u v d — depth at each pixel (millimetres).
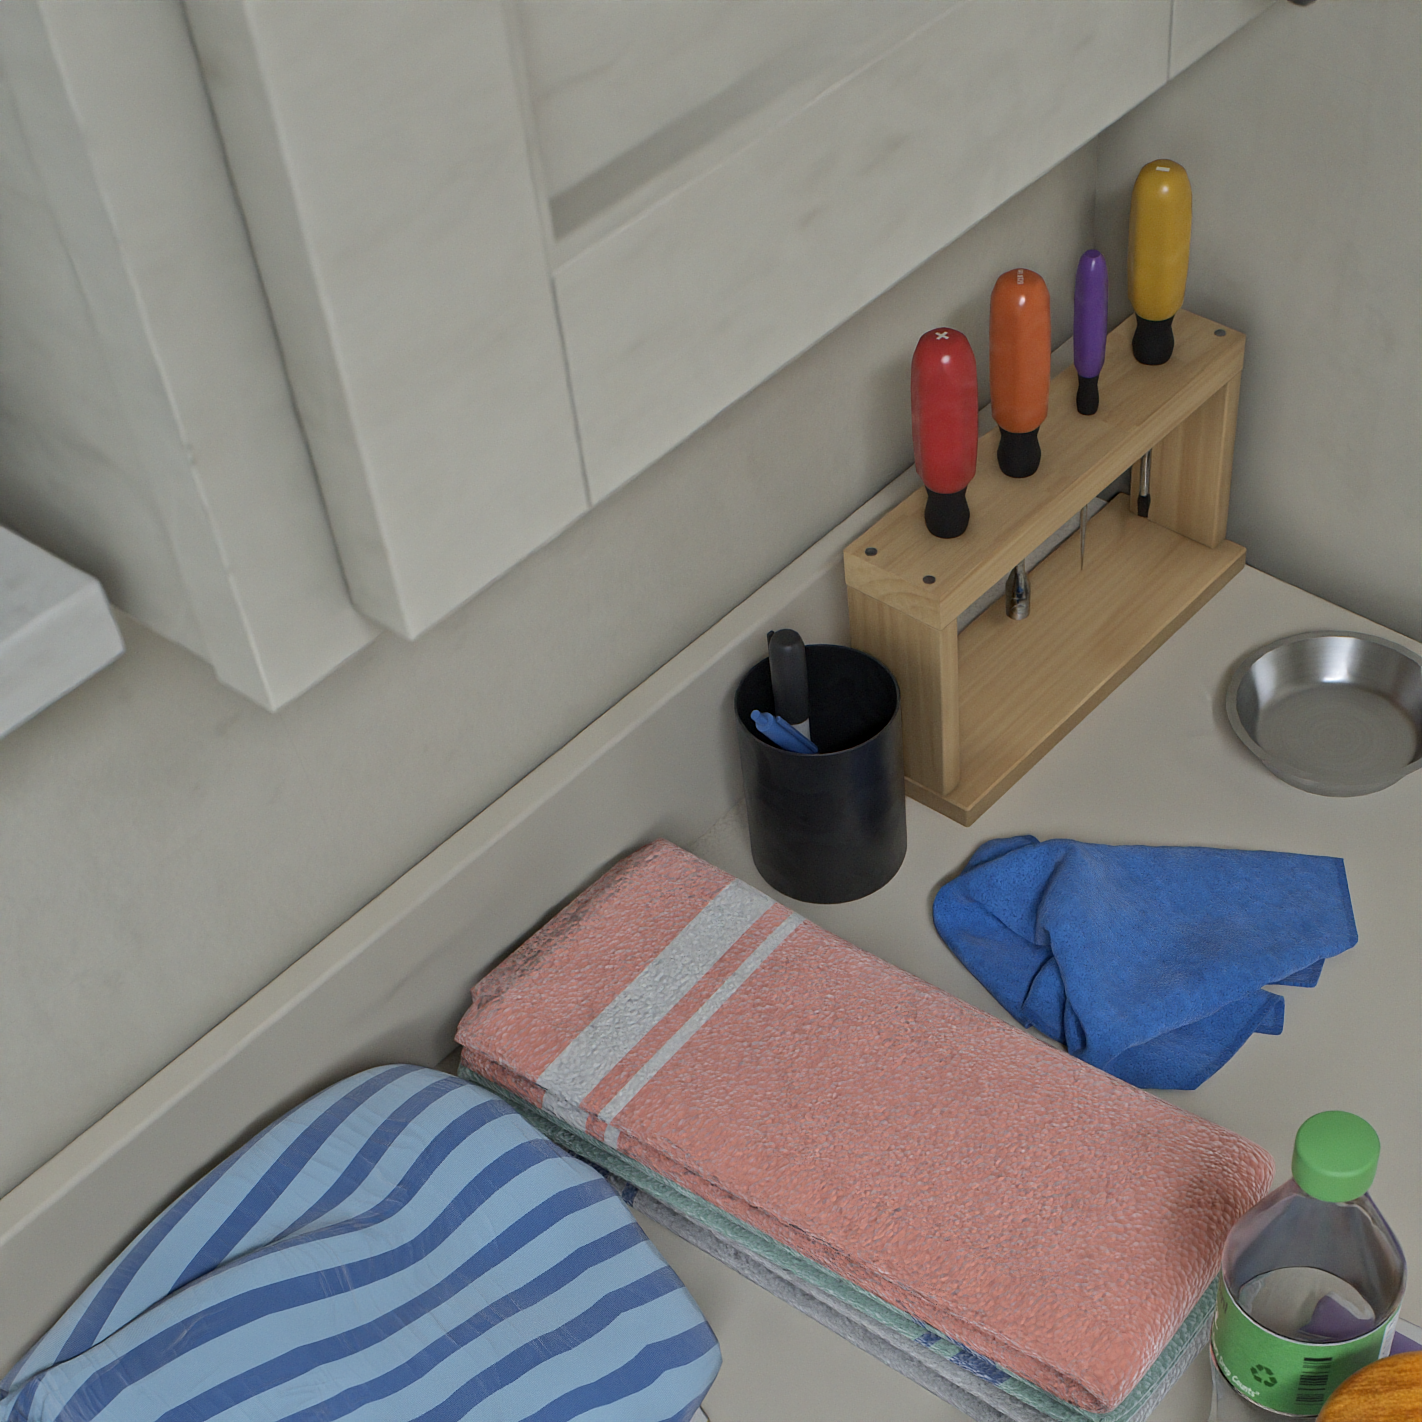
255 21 388
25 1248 936
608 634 1082
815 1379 999
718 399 538
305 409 458
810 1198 954
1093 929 1101
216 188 421
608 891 1054
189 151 413
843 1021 1009
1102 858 1137
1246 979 1109
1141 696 1258
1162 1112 976
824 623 1192
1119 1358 905
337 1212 925
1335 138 1126
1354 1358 811
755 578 1157
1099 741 1237
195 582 480
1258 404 1265
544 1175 927
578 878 1125
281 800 958
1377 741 1232
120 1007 941
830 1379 999
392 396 455
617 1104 986
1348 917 1153
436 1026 1089
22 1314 954
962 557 1106
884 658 1146
